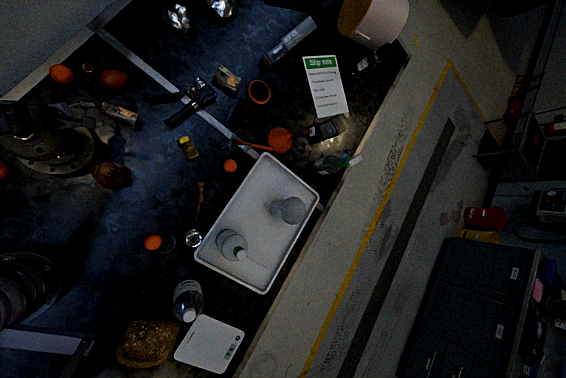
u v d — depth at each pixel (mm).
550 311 2060
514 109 3685
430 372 2251
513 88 3926
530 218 2884
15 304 502
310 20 1019
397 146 2568
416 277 2699
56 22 1281
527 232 2825
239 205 915
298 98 1049
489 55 3561
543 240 2627
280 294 998
